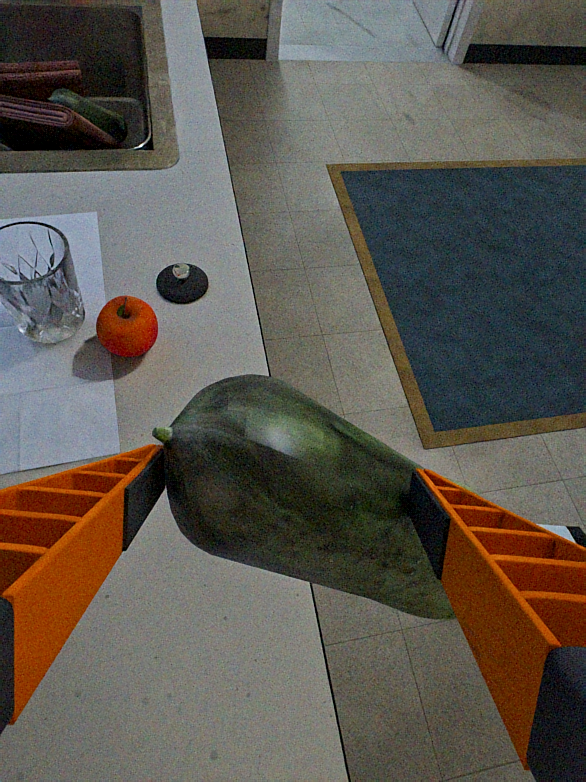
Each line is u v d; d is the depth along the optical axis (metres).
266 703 0.396
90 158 0.701
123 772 0.365
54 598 0.083
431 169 2.293
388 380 1.674
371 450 0.149
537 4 2.658
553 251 2.093
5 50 0.946
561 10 2.706
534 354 1.795
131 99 1.050
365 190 2.164
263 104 2.420
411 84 2.665
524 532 0.109
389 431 1.575
